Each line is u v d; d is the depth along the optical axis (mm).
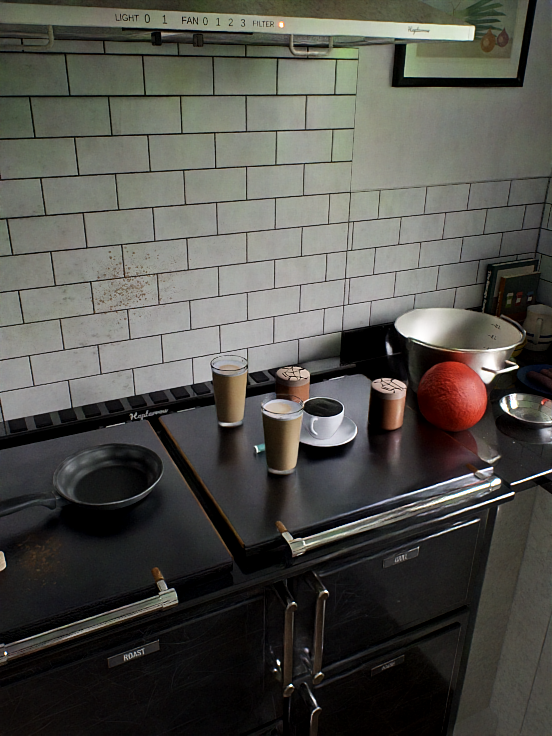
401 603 1302
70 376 1506
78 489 1222
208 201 1490
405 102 1629
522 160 1874
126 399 1545
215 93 1402
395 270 1811
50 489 1228
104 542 1092
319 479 1268
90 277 1437
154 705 1098
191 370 1644
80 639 951
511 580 1503
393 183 1707
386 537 1170
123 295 1487
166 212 1456
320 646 1155
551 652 1453
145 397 1555
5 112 1240
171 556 1063
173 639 1058
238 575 1073
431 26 1068
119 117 1335
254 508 1182
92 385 1539
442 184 1765
